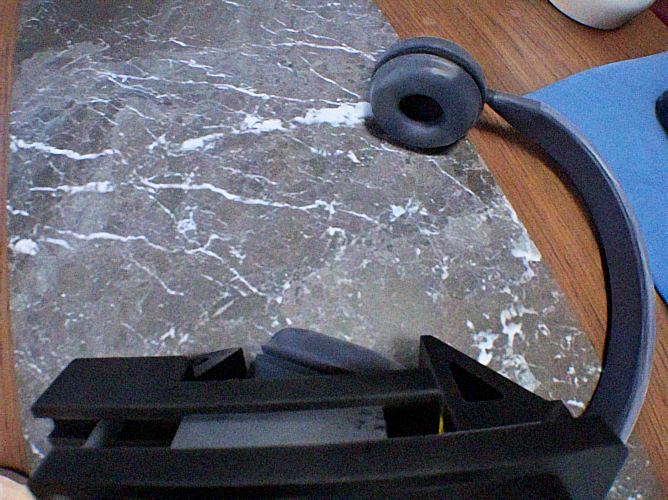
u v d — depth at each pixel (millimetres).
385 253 189
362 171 208
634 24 300
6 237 183
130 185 196
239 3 261
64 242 181
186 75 229
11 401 152
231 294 176
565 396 166
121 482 53
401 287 182
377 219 196
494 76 251
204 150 207
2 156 202
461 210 202
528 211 208
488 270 189
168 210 191
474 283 186
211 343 167
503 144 226
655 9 918
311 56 242
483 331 176
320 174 205
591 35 283
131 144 206
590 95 248
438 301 181
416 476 53
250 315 173
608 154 227
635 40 289
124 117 214
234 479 54
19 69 227
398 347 171
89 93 220
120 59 233
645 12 312
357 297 179
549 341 176
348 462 56
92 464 56
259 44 244
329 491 54
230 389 72
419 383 71
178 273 178
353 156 211
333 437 63
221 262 182
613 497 148
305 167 206
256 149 209
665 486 153
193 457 58
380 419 66
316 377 74
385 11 271
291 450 58
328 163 208
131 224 187
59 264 176
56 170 197
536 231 203
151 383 75
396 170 209
